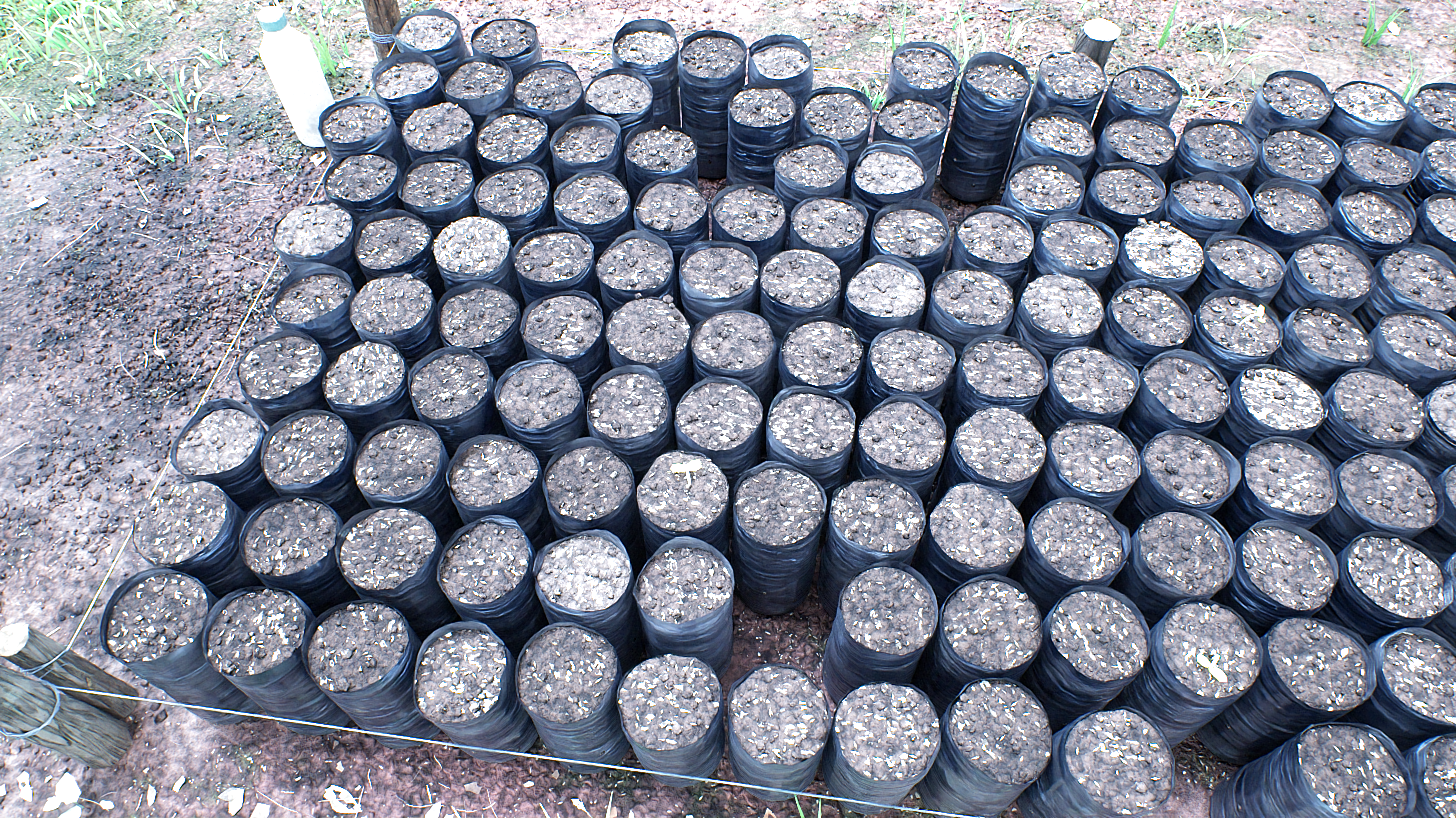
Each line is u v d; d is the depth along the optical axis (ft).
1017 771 2.605
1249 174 3.977
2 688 2.696
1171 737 3.009
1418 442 3.260
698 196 3.777
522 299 3.836
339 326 3.485
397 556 2.950
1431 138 3.989
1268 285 3.546
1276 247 3.719
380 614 2.849
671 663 2.755
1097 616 2.843
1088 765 2.626
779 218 3.720
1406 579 2.906
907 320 3.449
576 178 3.831
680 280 3.544
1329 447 3.292
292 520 3.027
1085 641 2.804
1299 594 2.906
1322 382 3.400
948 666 2.873
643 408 3.248
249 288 4.266
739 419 3.220
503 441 3.219
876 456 3.150
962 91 4.157
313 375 3.331
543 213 3.769
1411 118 4.024
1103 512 3.051
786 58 4.250
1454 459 3.179
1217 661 2.780
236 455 3.161
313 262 3.602
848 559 3.029
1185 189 3.819
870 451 3.160
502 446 3.205
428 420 3.229
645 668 2.759
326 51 4.968
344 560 2.951
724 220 3.693
